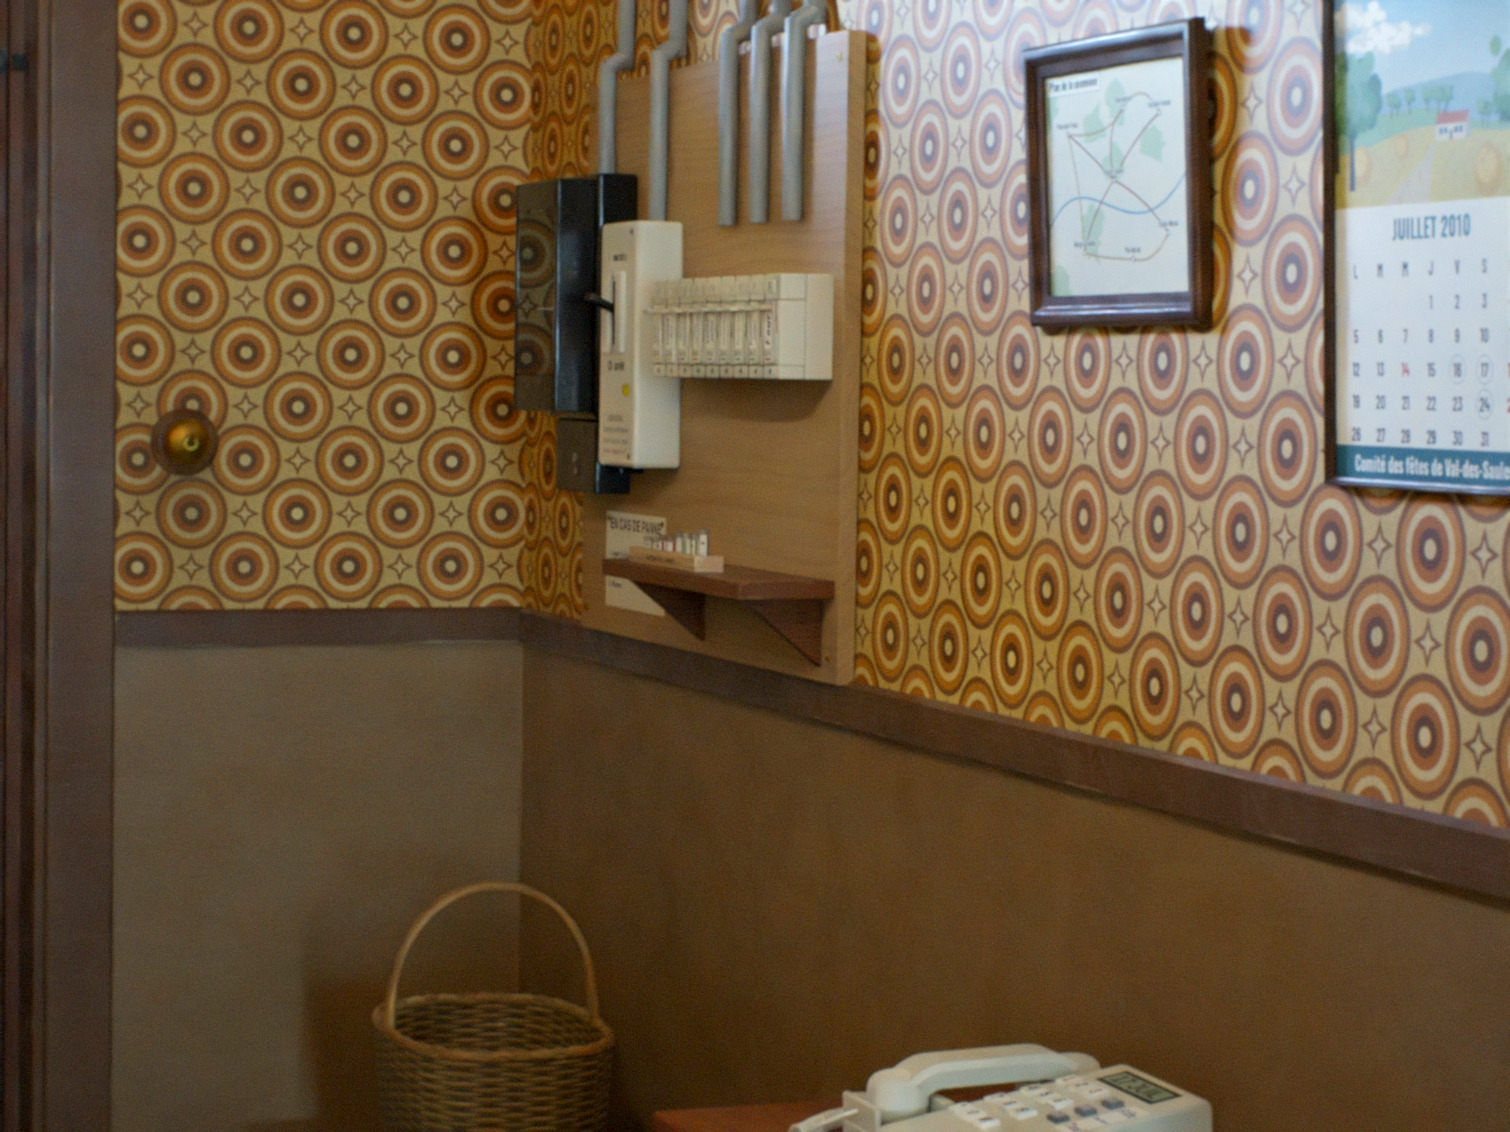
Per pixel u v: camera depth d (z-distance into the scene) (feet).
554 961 13.762
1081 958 9.403
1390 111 7.837
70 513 13.346
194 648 13.608
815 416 10.984
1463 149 7.566
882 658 10.669
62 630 13.361
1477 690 7.591
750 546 11.524
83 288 13.312
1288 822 8.284
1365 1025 8.035
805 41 11.048
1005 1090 9.217
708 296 11.355
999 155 9.865
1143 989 9.066
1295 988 8.333
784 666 11.243
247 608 13.679
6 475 13.649
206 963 13.704
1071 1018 9.462
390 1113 12.248
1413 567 7.832
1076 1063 8.492
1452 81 7.595
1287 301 8.353
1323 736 8.205
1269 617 8.441
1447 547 7.701
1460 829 7.587
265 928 13.786
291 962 13.836
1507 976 7.488
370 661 13.884
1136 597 9.092
